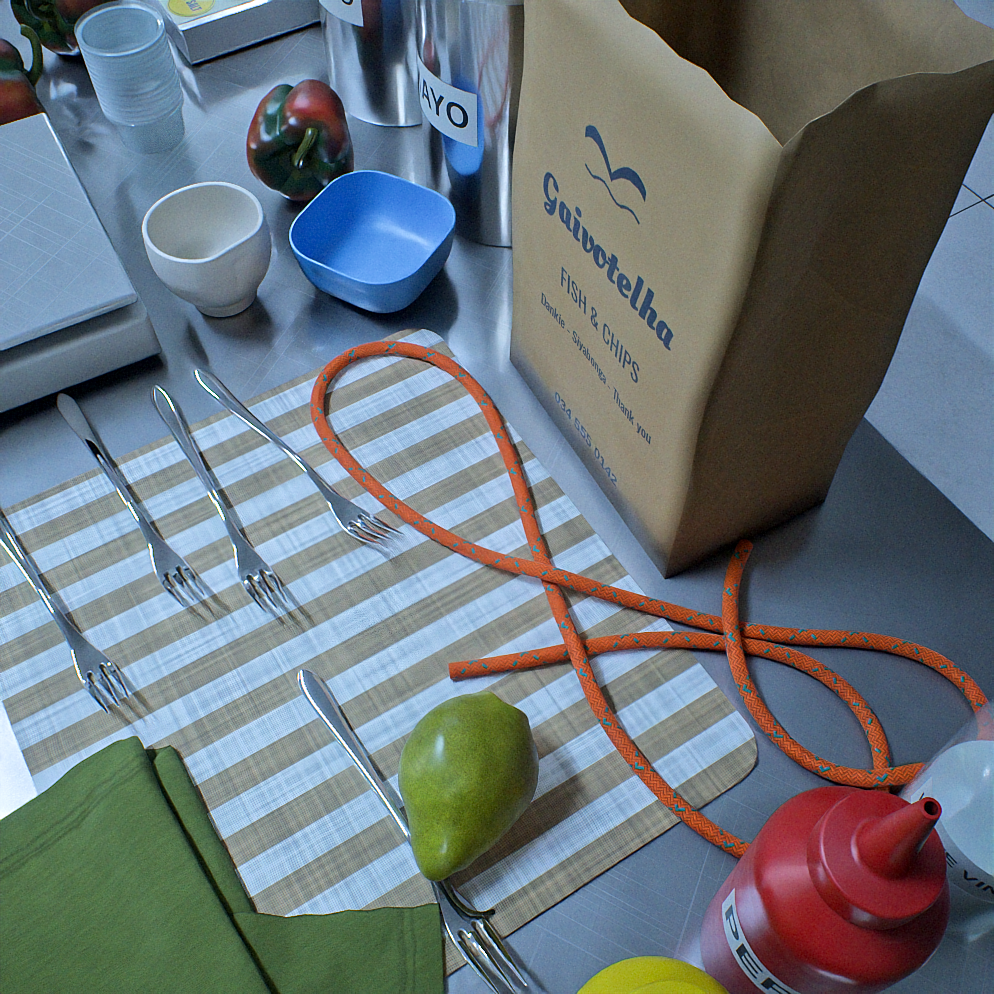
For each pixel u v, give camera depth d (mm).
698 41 571
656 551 610
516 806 503
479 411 681
